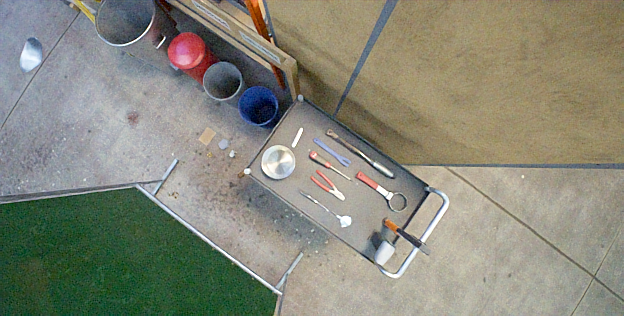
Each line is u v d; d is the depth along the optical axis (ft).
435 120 2.317
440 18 1.260
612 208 5.547
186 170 5.595
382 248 2.307
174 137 5.643
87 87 5.719
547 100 1.253
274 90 5.716
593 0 0.745
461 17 1.172
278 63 3.275
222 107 5.689
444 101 1.934
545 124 1.413
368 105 3.115
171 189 5.567
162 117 5.673
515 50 1.131
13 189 5.553
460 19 1.186
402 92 2.251
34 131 5.648
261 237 5.503
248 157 5.617
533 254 5.480
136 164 5.602
